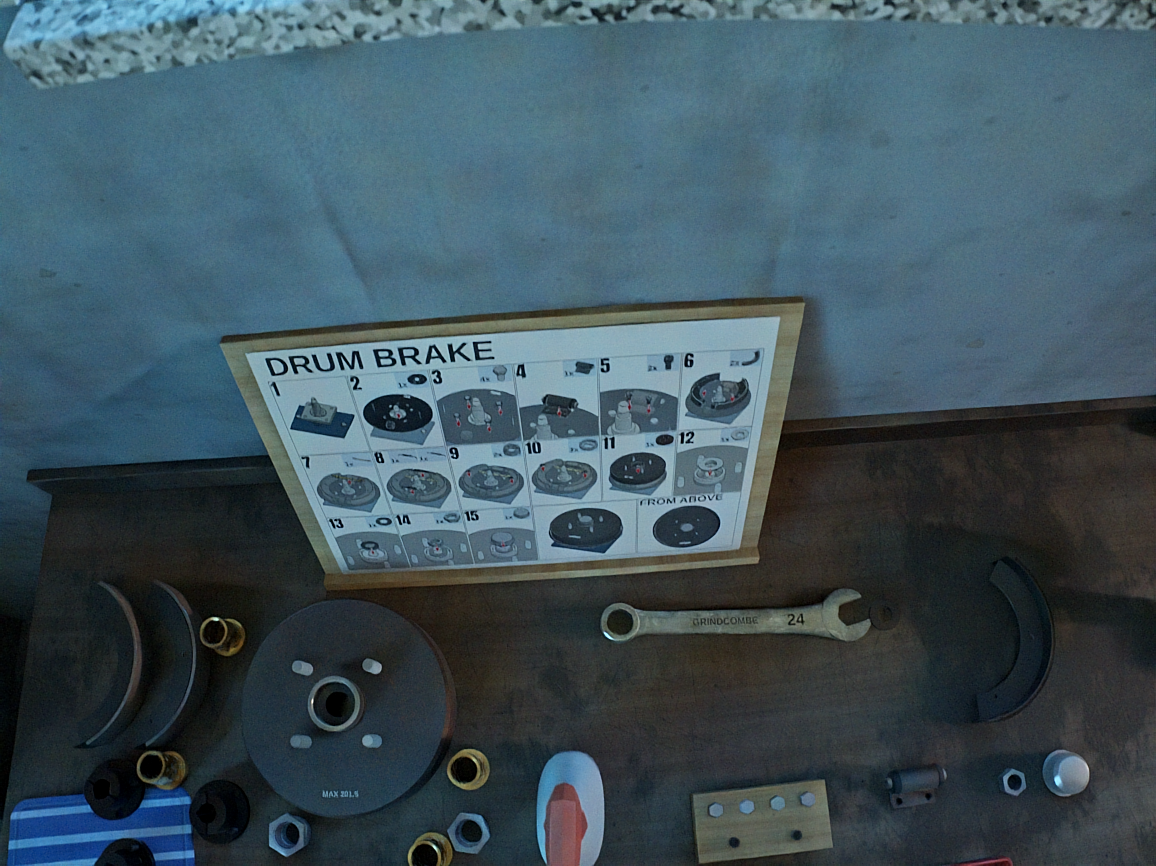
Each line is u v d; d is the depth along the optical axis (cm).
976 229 51.6
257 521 83.1
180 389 65.7
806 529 82.0
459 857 69.6
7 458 77.1
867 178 46.4
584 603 79.3
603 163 44.2
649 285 56.4
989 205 49.1
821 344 66.4
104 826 69.7
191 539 82.2
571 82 38.3
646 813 71.1
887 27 35.6
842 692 75.2
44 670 76.3
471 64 36.7
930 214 49.9
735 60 37.5
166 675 76.3
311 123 39.3
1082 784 68.2
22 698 75.0
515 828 70.7
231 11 29.3
